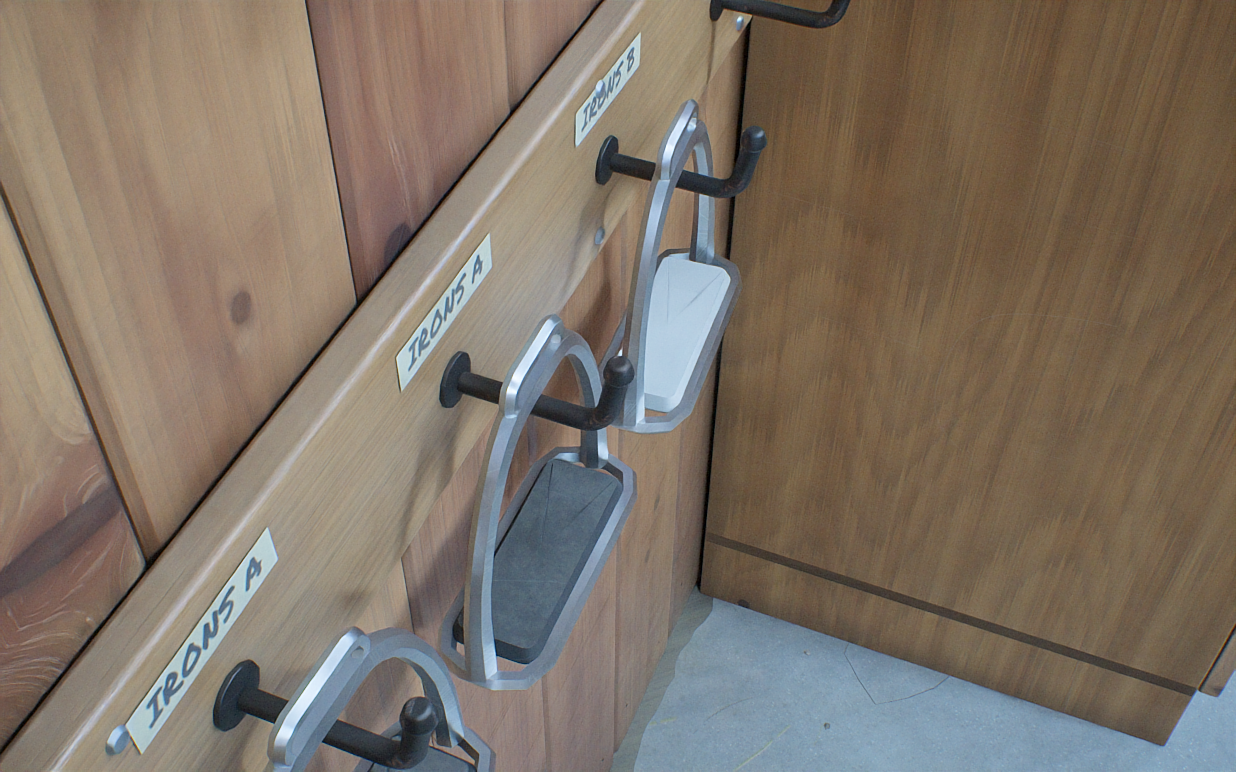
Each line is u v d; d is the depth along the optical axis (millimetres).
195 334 417
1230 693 1307
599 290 788
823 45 905
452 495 661
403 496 546
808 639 1343
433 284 515
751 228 1033
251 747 482
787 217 1013
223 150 403
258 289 444
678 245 924
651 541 1115
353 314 500
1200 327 944
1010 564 1177
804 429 1160
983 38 860
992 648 1263
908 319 1036
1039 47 850
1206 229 892
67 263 353
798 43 911
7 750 379
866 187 969
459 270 534
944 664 1306
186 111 382
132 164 366
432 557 659
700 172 706
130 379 392
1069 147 888
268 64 412
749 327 1103
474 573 539
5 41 311
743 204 1020
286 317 465
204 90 387
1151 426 1018
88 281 363
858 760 1254
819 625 1338
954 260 983
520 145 569
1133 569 1126
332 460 477
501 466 522
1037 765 1253
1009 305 992
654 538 1122
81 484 384
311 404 468
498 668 815
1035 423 1059
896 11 869
